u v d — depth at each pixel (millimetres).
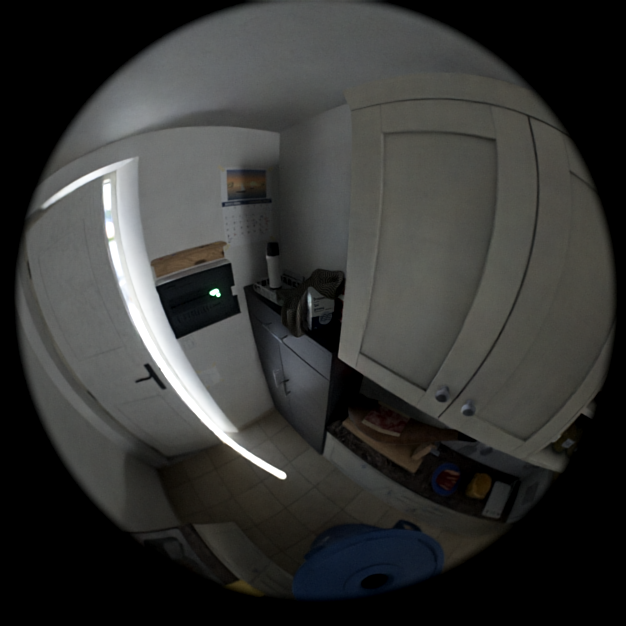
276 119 589
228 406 1228
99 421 371
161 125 322
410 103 157
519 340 162
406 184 249
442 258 252
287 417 1418
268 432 1460
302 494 915
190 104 283
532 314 138
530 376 144
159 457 804
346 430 783
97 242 345
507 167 105
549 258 98
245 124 589
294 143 726
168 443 888
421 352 333
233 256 913
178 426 910
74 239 238
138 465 522
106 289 438
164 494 508
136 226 499
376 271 361
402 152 225
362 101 206
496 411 203
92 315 400
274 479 1027
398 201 273
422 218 254
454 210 208
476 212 181
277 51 144
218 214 765
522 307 153
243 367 1224
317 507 803
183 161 522
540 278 118
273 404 1655
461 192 187
